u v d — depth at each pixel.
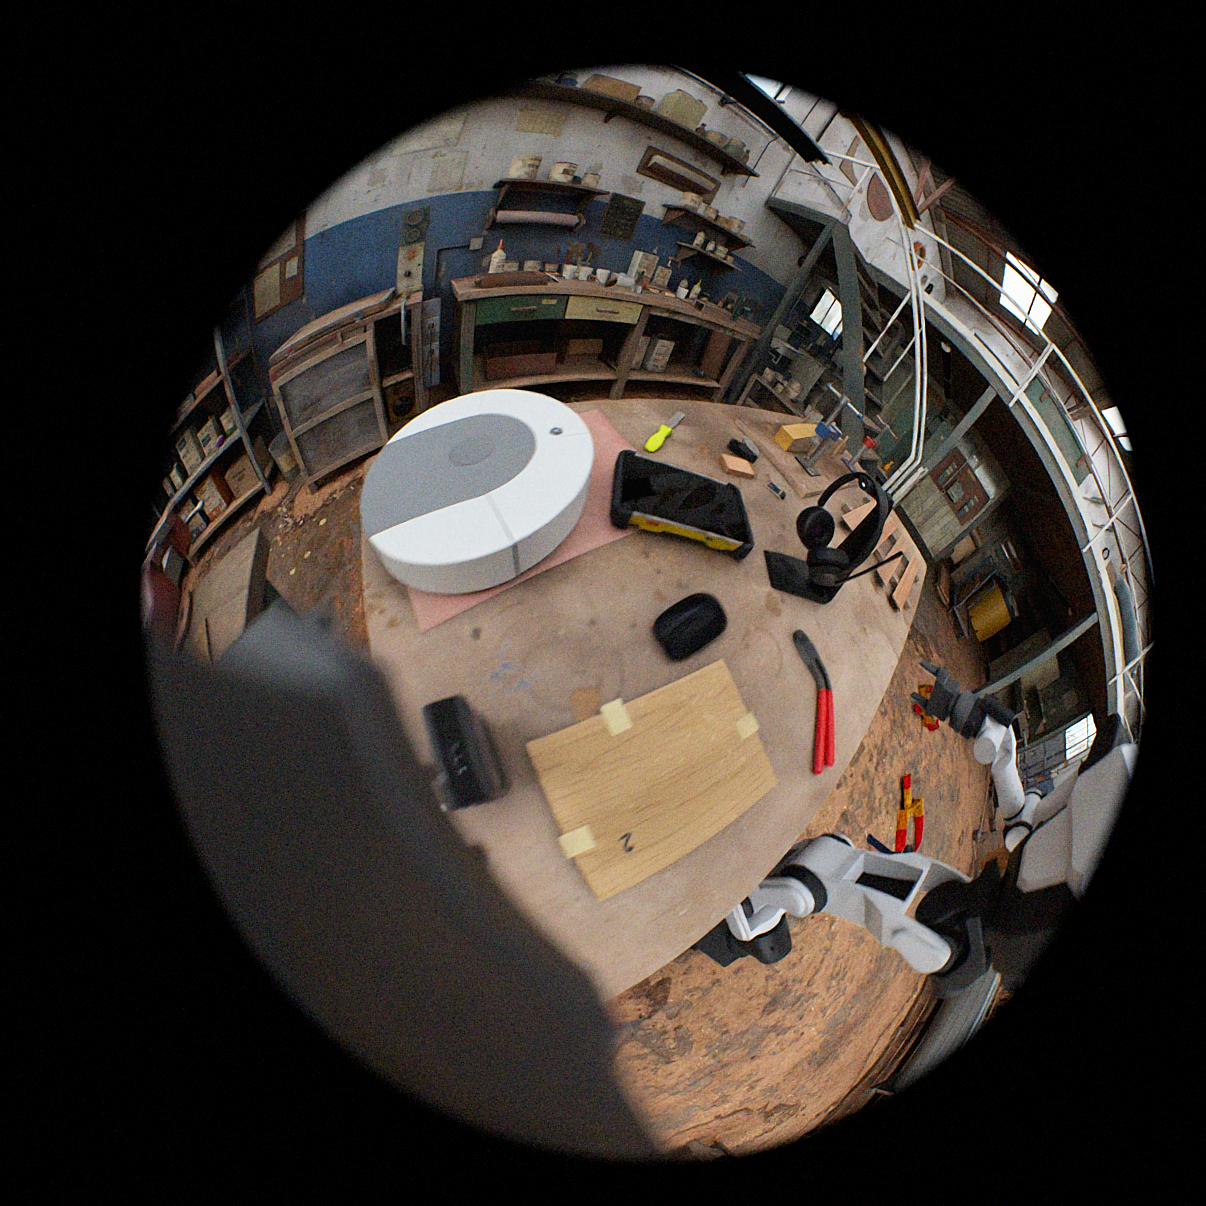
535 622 0.334
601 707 0.308
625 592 0.388
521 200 0.649
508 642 0.314
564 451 0.354
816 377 3.208
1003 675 1.553
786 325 2.704
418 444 0.305
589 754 0.284
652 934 0.220
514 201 0.634
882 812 1.288
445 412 0.341
